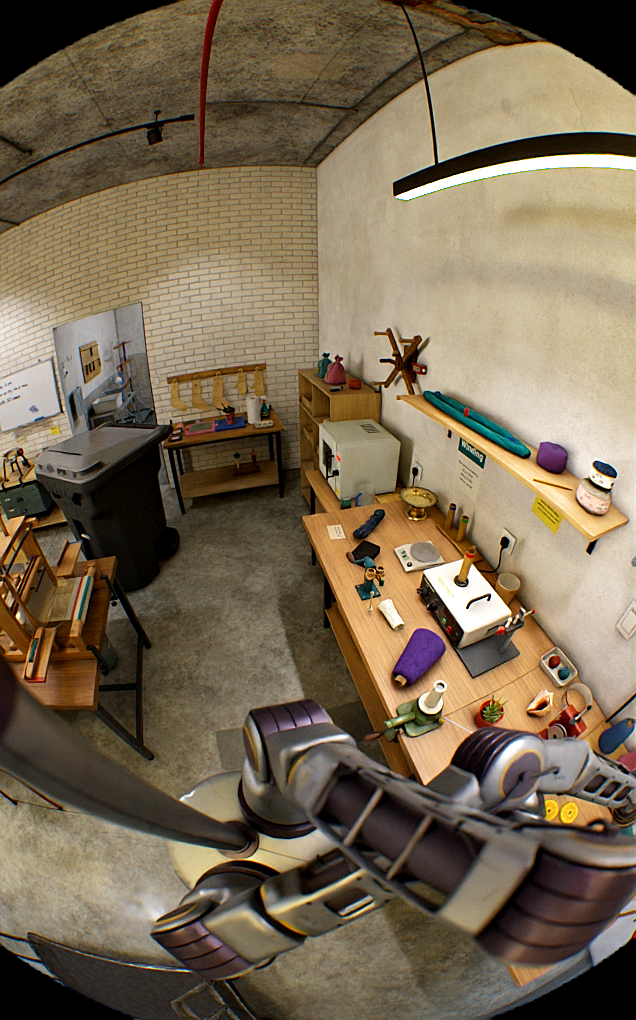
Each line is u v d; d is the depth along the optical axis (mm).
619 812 281
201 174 1989
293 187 2303
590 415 810
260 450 3838
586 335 726
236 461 3510
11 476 2617
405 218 1389
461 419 1222
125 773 173
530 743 295
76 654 1140
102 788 134
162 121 862
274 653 2096
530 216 702
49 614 1159
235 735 1627
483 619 1072
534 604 1188
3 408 2565
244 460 3851
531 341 966
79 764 122
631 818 245
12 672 100
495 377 1210
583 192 440
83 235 1972
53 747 107
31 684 1005
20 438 2827
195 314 2846
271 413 3475
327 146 1695
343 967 474
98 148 977
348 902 215
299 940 170
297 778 318
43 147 602
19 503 2662
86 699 1016
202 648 2107
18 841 695
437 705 855
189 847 414
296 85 766
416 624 1221
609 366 681
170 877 874
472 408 1404
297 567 2743
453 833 178
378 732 896
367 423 2166
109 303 2496
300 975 428
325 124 1297
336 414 2236
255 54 411
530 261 814
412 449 2007
